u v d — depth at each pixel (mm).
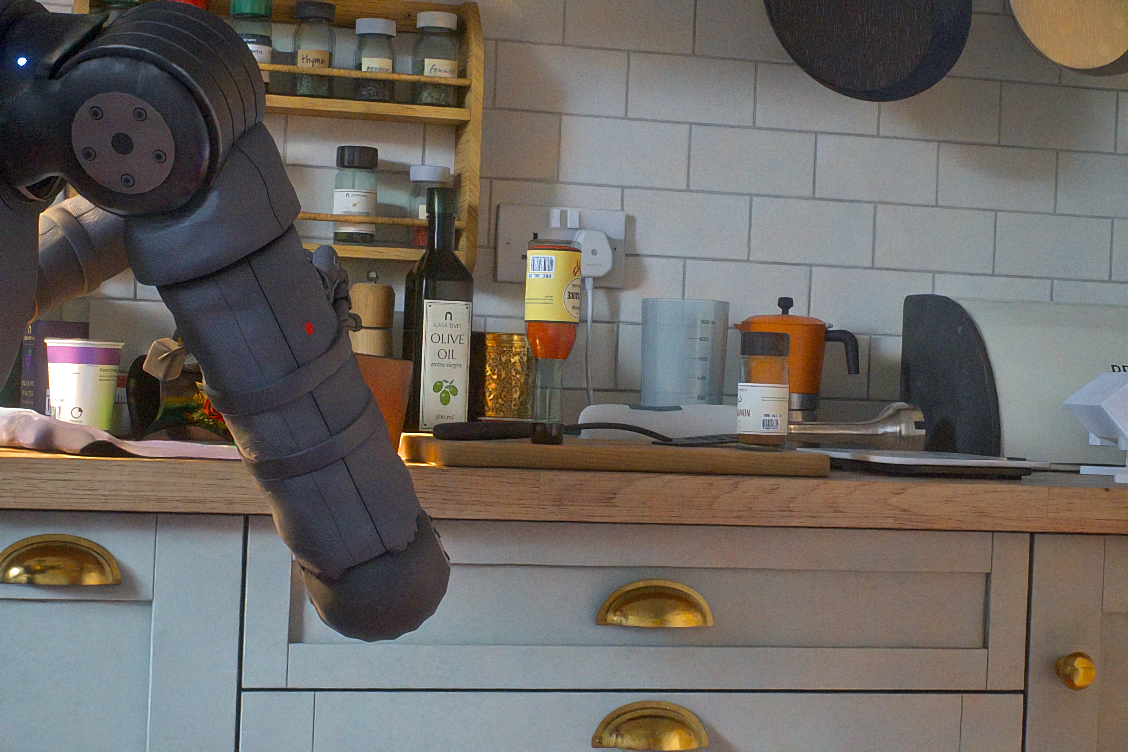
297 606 1906
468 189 2444
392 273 2499
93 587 1854
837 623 2035
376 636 1472
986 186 2686
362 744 1914
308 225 2474
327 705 1906
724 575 2006
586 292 2557
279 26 2463
